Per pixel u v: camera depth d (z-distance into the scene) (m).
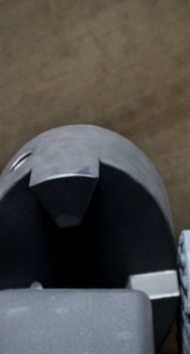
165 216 0.250
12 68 0.265
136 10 0.259
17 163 0.264
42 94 0.267
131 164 0.252
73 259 0.268
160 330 0.246
